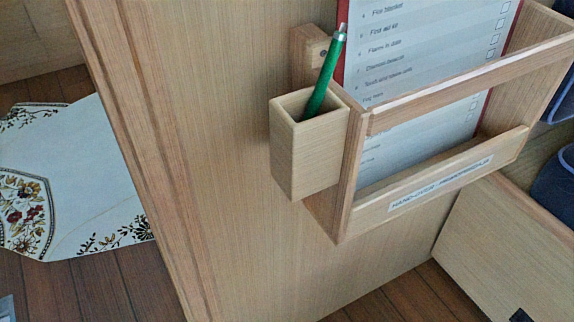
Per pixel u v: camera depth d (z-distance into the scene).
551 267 0.654
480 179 0.719
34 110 1.352
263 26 0.344
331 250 0.693
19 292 0.935
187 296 0.541
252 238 0.549
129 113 0.322
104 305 0.914
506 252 0.726
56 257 0.989
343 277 0.799
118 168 1.179
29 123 1.314
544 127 0.799
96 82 0.295
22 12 1.329
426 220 0.816
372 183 0.486
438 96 0.340
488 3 0.397
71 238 1.019
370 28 0.344
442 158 0.517
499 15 0.416
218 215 0.481
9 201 1.099
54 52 1.454
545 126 0.799
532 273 0.692
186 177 0.398
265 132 0.428
